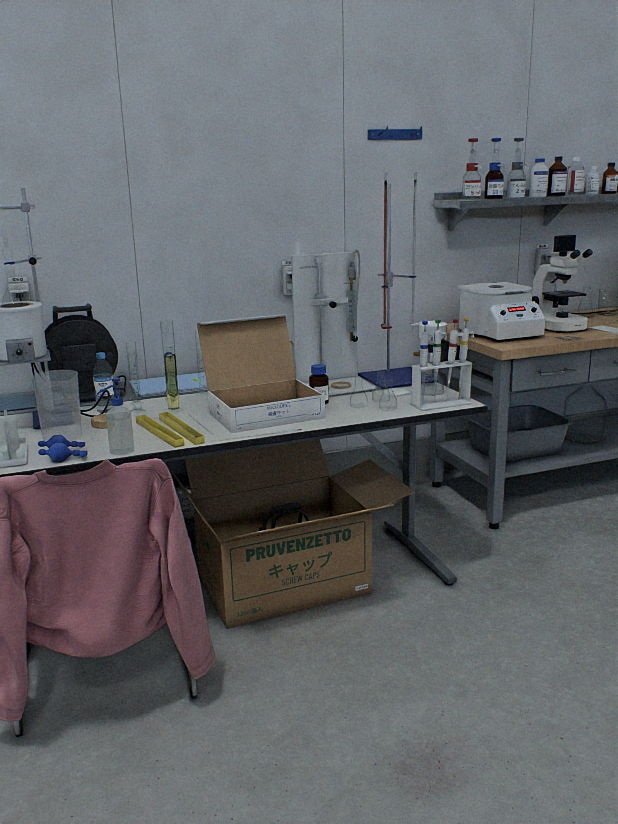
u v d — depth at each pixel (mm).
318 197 3298
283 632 2615
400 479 3832
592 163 3736
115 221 3033
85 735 2155
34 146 2861
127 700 2295
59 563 2002
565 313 3407
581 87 3602
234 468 2986
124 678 2396
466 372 2701
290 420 2529
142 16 2872
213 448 2356
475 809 1872
